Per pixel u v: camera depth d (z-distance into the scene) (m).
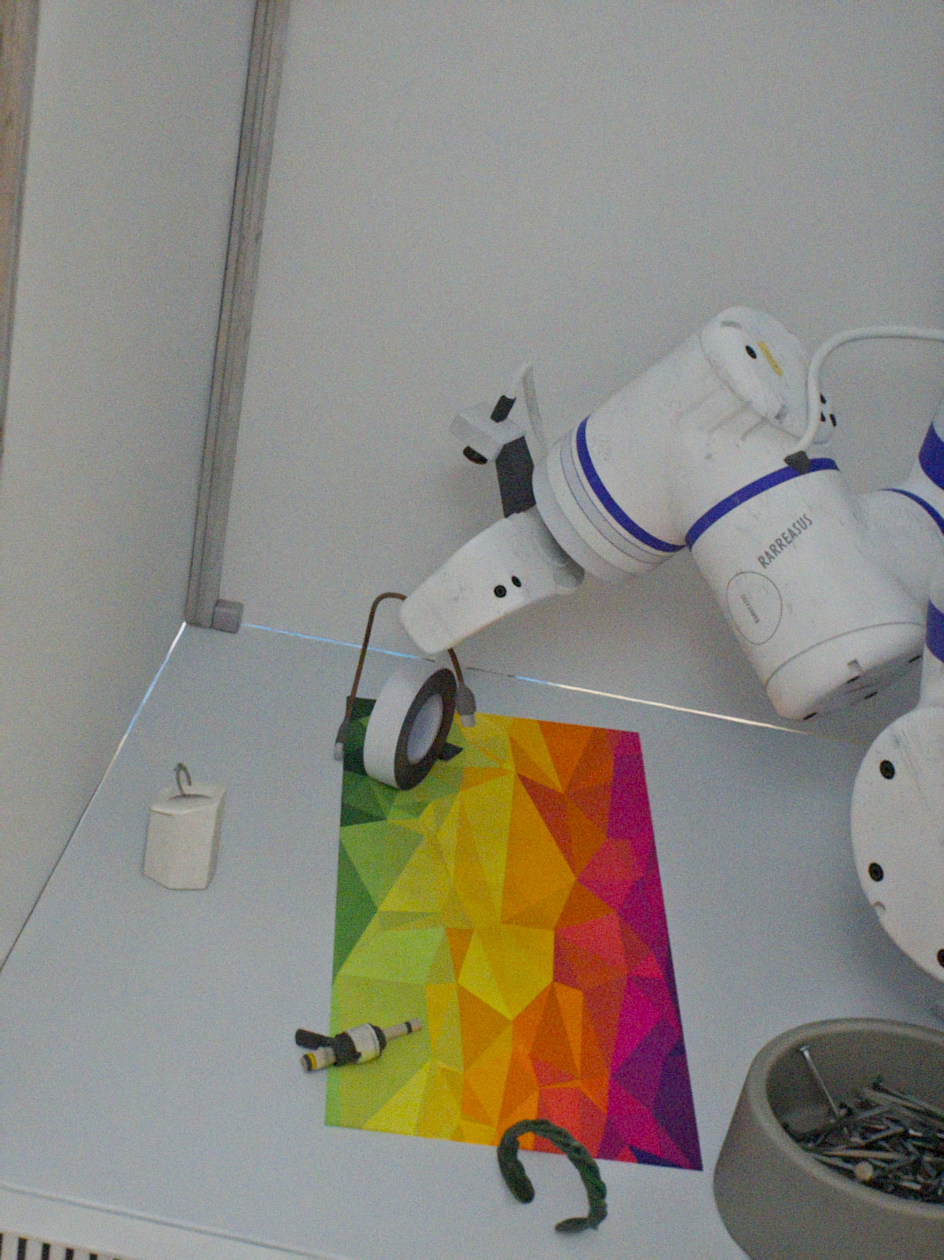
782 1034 1.541
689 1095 1.598
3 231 1.245
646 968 1.714
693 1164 1.539
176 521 1.945
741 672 2.019
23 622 1.515
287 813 1.834
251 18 1.863
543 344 1.948
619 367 1.945
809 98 1.847
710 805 1.914
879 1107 1.491
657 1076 1.611
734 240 1.894
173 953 1.668
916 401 1.916
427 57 1.883
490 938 1.723
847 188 1.866
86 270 1.506
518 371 1.749
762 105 1.855
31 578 1.515
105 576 1.724
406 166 1.916
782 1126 1.533
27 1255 1.433
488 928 1.733
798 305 1.904
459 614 1.695
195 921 1.703
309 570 2.050
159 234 1.689
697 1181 1.529
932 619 1.479
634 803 1.899
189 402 1.906
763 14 1.831
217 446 2.007
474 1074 1.591
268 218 1.948
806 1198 1.437
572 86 1.873
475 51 1.875
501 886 1.780
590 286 1.926
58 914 1.691
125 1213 1.448
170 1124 1.517
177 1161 1.489
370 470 2.009
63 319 1.473
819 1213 1.433
